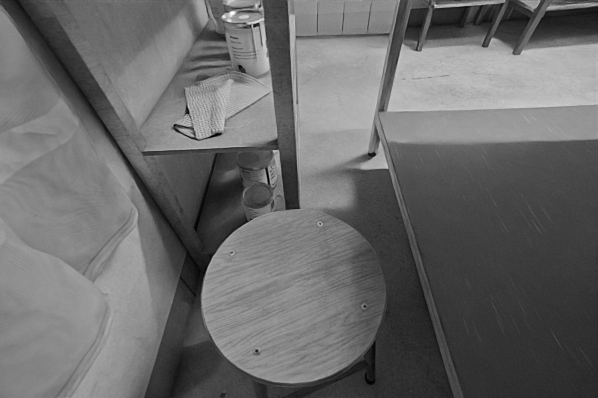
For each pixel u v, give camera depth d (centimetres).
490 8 229.8
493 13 232.5
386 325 79.1
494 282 62.1
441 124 102.6
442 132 99.3
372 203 109.2
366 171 121.4
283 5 35.9
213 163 109.4
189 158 86.4
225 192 99.3
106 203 41.6
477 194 79.4
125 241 54.3
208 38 94.1
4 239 24.2
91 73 42.3
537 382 50.0
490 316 57.4
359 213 106.2
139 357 57.7
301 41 226.0
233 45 66.8
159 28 70.6
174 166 76.1
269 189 83.0
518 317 57.1
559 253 66.3
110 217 43.1
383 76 100.2
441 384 69.6
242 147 53.8
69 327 30.1
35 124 31.1
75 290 31.2
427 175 85.2
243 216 91.7
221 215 92.3
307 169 123.6
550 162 87.0
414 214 75.5
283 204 94.5
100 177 39.8
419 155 91.5
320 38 228.9
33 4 35.9
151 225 63.7
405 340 76.4
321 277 44.0
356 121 147.0
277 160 109.7
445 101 157.1
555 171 84.3
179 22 82.5
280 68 42.0
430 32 227.8
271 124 58.4
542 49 195.7
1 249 24.1
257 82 69.0
